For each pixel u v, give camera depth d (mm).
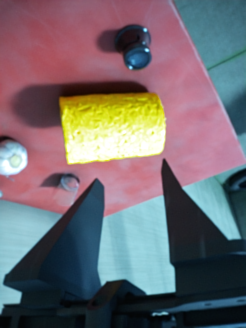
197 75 322
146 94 315
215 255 87
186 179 649
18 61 255
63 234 135
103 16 227
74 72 285
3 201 569
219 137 482
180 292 91
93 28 237
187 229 99
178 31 256
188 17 1214
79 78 295
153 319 125
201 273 92
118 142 308
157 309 100
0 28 217
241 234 3902
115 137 302
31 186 532
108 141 303
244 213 3929
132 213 1088
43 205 638
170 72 311
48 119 353
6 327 149
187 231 98
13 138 375
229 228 3127
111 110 293
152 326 117
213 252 87
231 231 3196
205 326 100
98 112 290
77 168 501
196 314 108
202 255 88
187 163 565
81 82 302
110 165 515
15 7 202
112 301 102
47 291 131
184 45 274
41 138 390
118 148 315
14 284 125
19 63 257
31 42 238
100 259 813
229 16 1234
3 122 337
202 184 2509
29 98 308
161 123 307
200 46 1400
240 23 1281
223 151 539
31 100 312
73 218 143
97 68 286
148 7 226
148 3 222
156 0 220
